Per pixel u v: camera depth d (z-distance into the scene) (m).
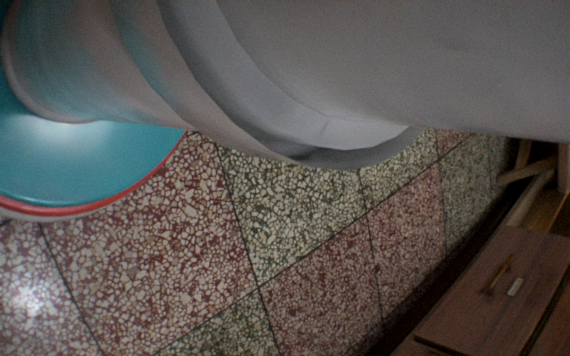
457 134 1.217
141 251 0.665
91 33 0.168
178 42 0.125
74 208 0.470
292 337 0.899
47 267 0.568
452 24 0.077
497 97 0.087
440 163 1.174
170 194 0.687
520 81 0.078
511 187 1.534
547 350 0.809
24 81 0.338
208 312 0.758
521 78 0.077
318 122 0.148
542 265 1.044
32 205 0.437
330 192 0.912
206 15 0.116
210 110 0.129
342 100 0.124
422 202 1.139
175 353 0.723
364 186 0.978
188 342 0.738
